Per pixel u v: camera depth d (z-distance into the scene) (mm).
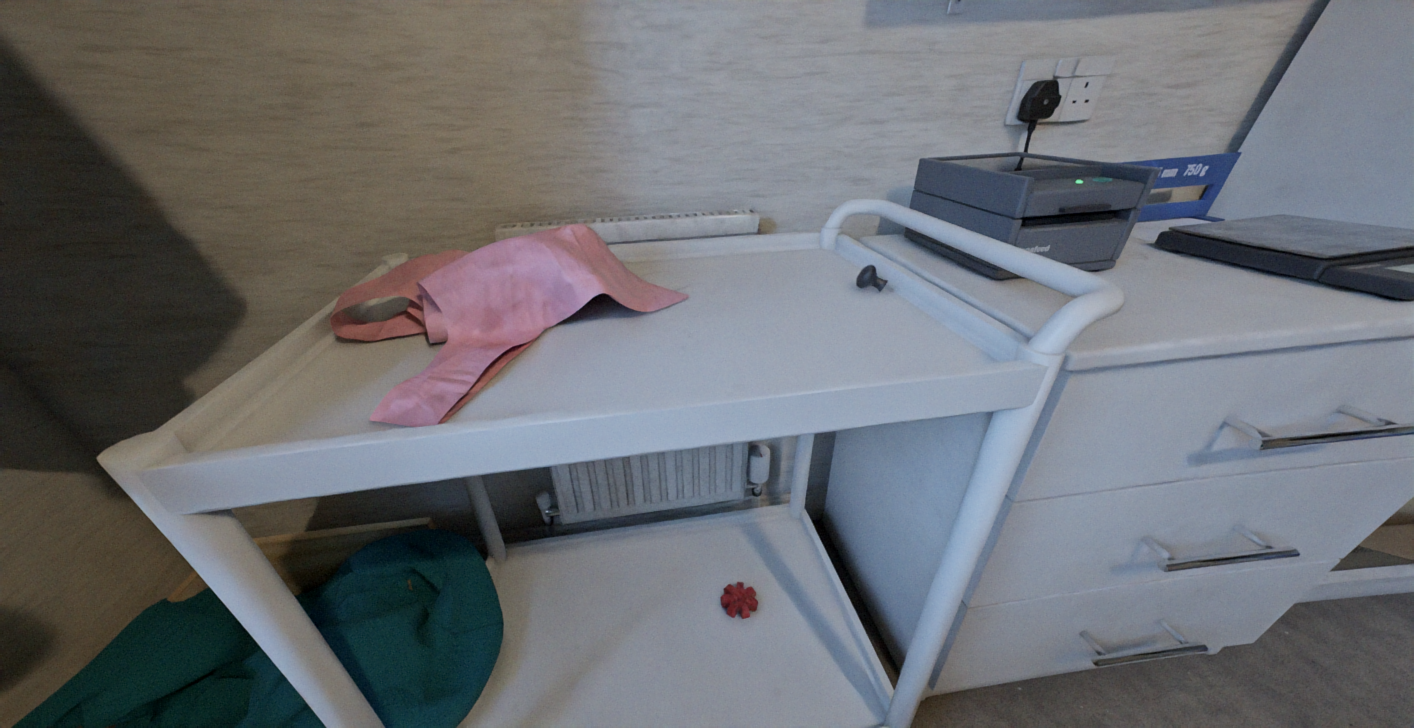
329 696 417
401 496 936
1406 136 676
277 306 725
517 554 932
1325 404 537
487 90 631
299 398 385
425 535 792
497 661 761
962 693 818
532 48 616
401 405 354
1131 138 807
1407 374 529
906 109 725
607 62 636
